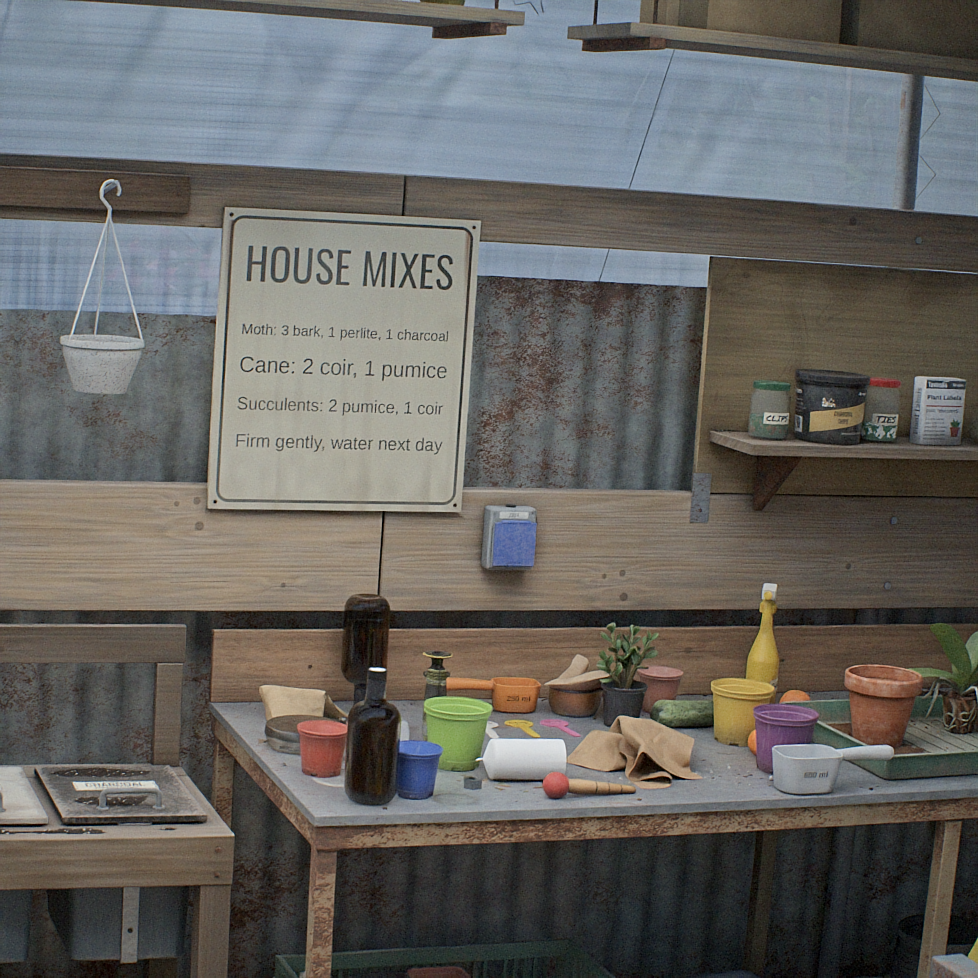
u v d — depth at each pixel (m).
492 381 4.545
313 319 4.267
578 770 4.010
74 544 4.192
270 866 4.541
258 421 4.261
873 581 4.783
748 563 4.674
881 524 4.768
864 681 4.251
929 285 4.721
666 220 4.496
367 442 4.341
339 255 4.265
